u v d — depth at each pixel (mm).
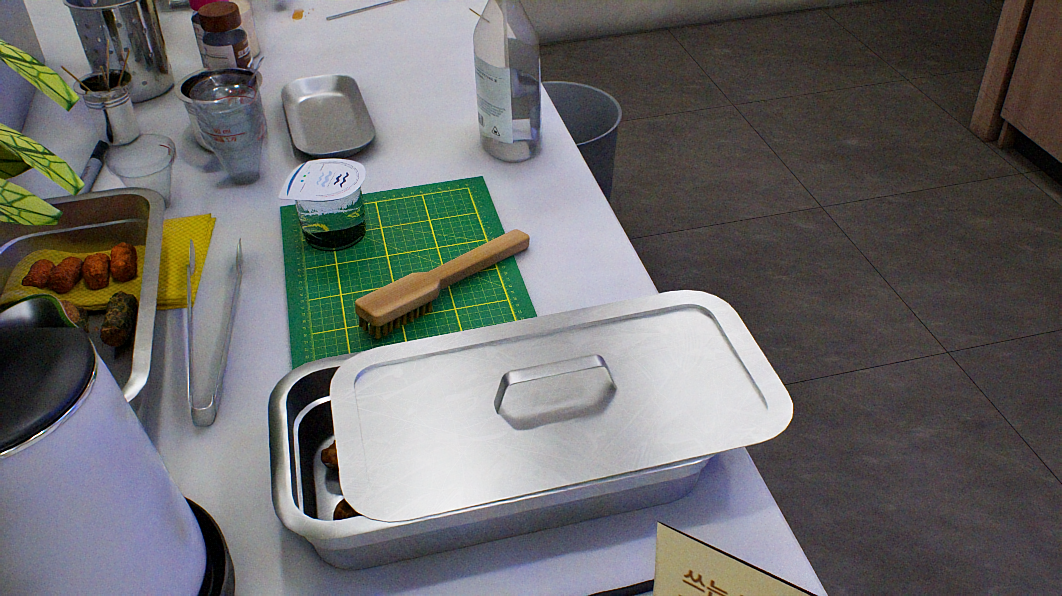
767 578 368
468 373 748
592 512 705
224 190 1082
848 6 3657
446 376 746
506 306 905
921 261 2424
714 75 3246
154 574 592
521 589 670
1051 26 2521
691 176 2762
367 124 1163
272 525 719
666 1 3496
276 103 1240
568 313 792
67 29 1442
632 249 974
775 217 2591
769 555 686
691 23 3572
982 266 2402
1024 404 2034
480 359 760
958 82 3158
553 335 778
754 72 3255
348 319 896
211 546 685
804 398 2065
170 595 607
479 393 731
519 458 679
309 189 946
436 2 1482
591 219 1017
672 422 699
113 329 864
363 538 655
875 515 1822
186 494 744
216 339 885
